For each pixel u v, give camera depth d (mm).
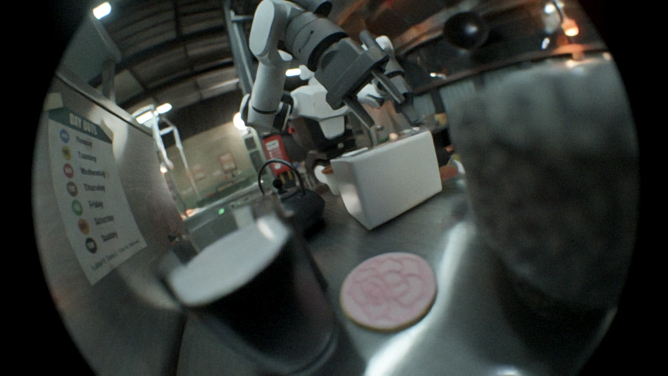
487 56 2432
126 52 851
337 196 409
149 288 107
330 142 786
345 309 110
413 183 218
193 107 3396
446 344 62
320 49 207
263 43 218
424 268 117
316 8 178
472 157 55
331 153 817
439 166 240
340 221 274
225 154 3945
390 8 1320
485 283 84
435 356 59
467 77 1694
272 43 220
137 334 55
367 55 189
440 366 52
